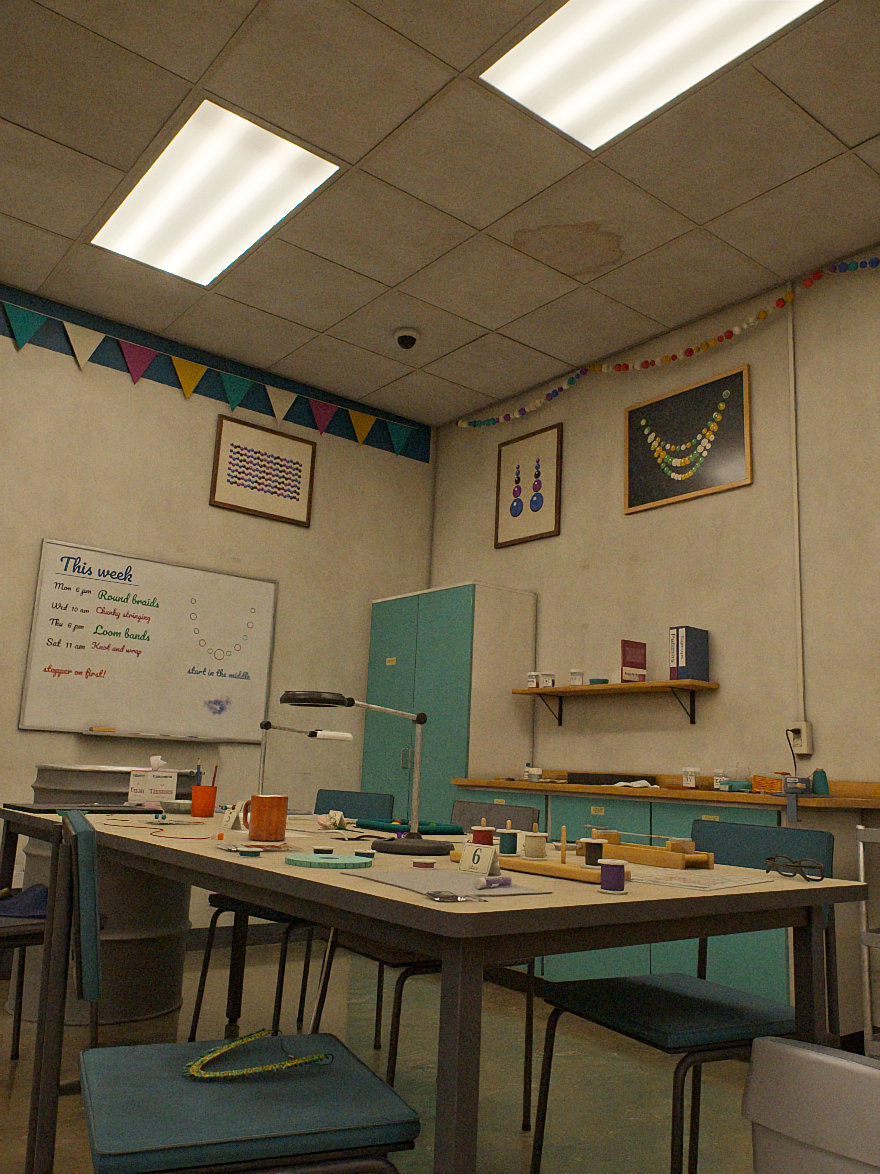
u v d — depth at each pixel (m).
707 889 1.470
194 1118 1.155
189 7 2.694
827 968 1.905
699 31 2.702
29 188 3.593
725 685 3.942
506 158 3.288
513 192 3.479
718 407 4.179
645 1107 2.627
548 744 4.704
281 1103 1.220
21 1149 2.156
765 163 3.250
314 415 5.295
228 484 4.921
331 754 5.127
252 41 2.814
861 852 2.902
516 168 3.340
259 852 1.663
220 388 4.980
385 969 4.279
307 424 5.297
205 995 3.651
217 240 3.903
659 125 3.088
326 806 3.436
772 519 3.889
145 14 2.726
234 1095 1.242
